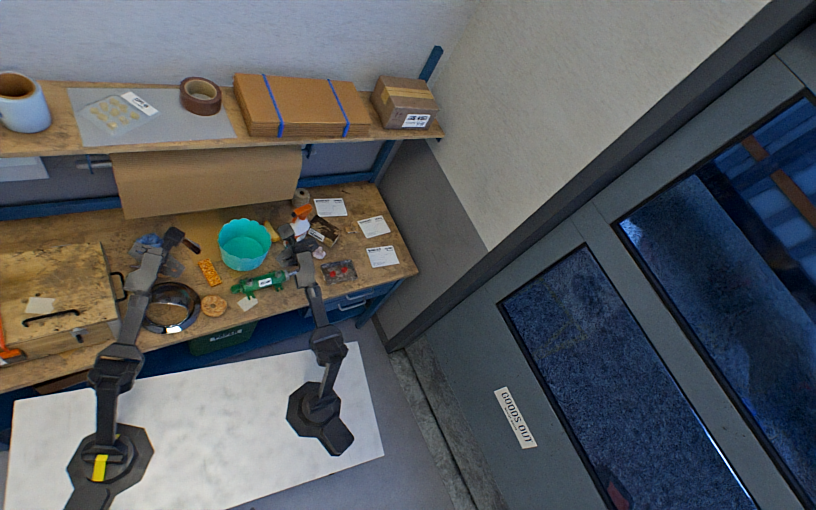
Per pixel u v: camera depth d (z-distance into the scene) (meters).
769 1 0.876
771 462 1.167
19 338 1.097
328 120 1.306
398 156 2.113
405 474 2.376
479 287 2.034
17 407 1.213
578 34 1.223
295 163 1.463
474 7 1.503
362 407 1.652
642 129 1.136
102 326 1.224
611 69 1.168
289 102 1.270
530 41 1.358
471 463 2.392
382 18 1.368
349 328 2.669
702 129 1.131
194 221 1.656
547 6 1.284
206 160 1.282
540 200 1.459
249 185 1.448
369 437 1.607
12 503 1.115
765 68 1.000
